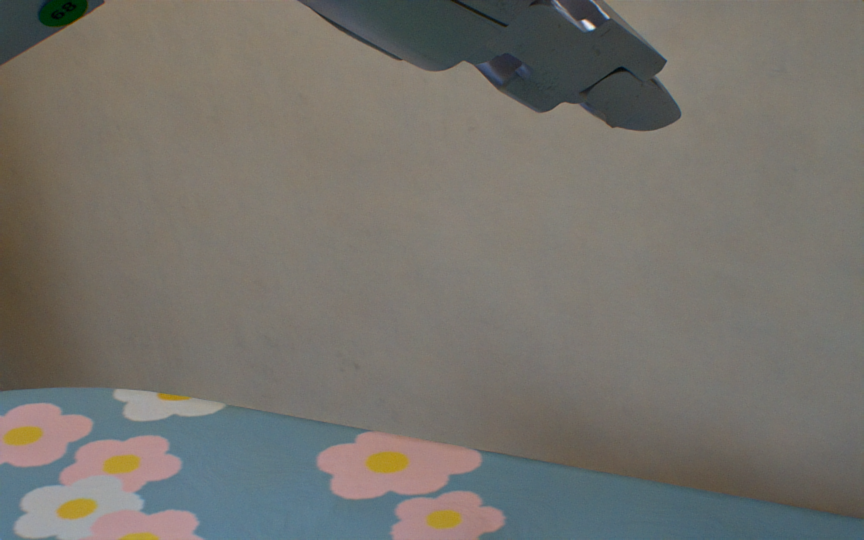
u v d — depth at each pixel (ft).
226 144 2.652
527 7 0.994
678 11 1.948
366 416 2.800
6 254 3.315
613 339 2.312
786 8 1.851
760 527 1.901
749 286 2.100
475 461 2.063
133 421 2.203
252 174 2.650
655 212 2.137
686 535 1.897
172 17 2.570
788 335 2.102
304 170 2.558
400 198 2.447
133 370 3.231
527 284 2.367
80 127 2.899
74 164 2.975
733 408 2.232
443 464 2.061
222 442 2.141
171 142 2.747
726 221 2.069
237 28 2.483
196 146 2.707
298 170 2.568
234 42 2.505
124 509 2.019
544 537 1.911
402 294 2.564
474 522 1.947
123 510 2.017
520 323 2.421
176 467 2.095
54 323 3.337
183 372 3.112
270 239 2.711
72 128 2.917
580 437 2.469
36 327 3.396
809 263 2.019
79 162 2.961
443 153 2.336
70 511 2.023
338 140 2.469
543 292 2.354
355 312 2.666
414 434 2.738
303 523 1.968
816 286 2.031
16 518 2.017
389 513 1.975
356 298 2.645
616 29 1.076
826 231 1.977
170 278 2.969
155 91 2.700
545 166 2.221
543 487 2.002
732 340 2.168
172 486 2.057
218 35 2.520
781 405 2.173
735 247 2.081
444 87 2.265
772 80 1.914
